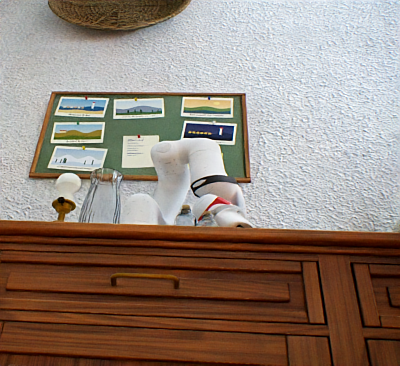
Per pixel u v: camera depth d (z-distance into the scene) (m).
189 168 1.660
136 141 2.007
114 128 2.059
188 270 1.175
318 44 2.333
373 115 2.043
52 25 2.535
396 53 2.266
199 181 1.581
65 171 1.934
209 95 2.145
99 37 2.454
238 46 2.356
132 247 1.209
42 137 2.042
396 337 1.045
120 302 1.135
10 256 1.210
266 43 2.358
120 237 1.216
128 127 2.058
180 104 2.123
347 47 2.309
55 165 1.950
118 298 1.141
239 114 2.069
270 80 2.202
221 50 2.345
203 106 2.106
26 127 2.107
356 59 2.256
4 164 1.989
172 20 2.507
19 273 1.185
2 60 2.386
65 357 1.066
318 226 1.739
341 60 2.257
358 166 1.888
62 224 1.228
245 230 1.190
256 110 2.095
